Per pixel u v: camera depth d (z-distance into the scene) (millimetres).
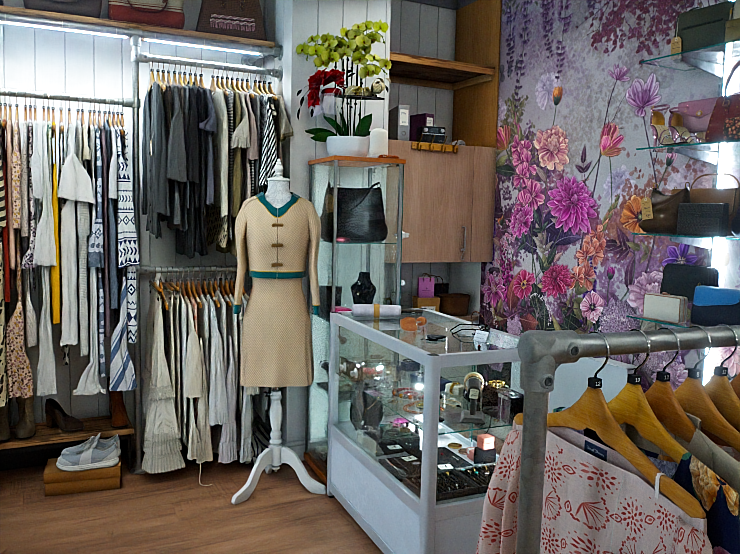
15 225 2813
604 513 926
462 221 3984
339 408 3718
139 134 3559
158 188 3101
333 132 3444
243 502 3088
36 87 3313
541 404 913
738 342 1042
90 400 3571
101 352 3045
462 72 4052
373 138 3295
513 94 3895
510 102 3921
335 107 3242
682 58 2562
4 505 2973
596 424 953
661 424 945
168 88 3126
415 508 2318
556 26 3558
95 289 3005
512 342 2569
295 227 3039
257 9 3518
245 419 3391
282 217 3032
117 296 3060
